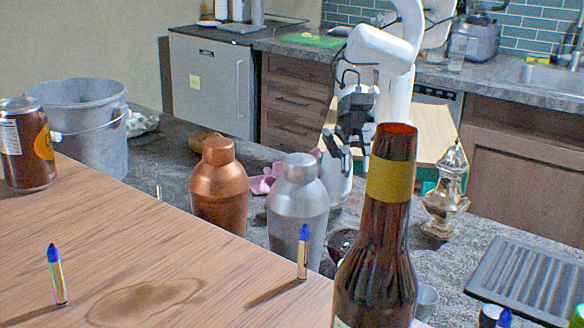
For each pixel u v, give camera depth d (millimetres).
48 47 2441
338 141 1299
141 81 2951
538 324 715
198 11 3162
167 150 1225
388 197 322
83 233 605
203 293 513
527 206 2007
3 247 573
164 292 512
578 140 1819
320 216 663
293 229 661
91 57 2644
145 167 1134
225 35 2708
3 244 578
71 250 572
